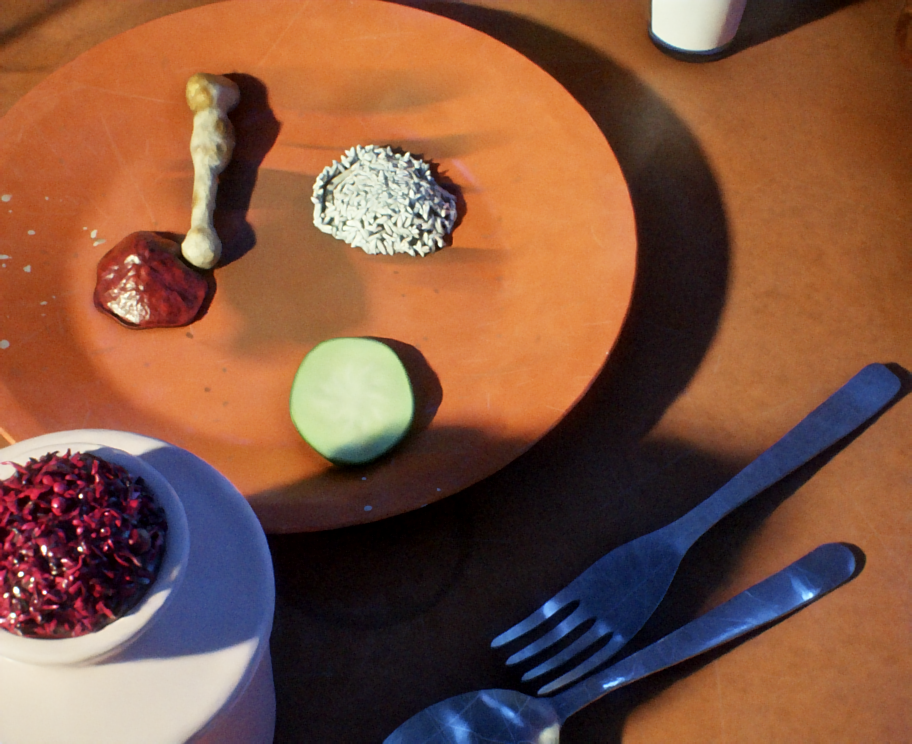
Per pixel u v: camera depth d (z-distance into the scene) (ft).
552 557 1.731
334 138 2.057
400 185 1.967
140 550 1.292
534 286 1.899
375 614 1.688
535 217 1.958
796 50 2.196
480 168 2.021
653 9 2.130
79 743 1.290
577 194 1.947
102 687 1.310
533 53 2.181
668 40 2.146
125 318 1.878
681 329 1.911
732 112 2.123
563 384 1.768
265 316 1.889
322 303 1.901
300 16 2.110
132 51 2.068
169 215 1.978
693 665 1.658
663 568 1.685
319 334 1.875
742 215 2.017
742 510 1.768
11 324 1.833
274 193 2.001
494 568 1.722
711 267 1.967
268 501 1.684
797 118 2.119
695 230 2.001
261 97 2.087
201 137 1.986
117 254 1.897
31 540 1.275
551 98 2.022
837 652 1.668
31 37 2.192
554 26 2.214
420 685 1.642
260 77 2.092
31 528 1.277
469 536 1.745
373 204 1.942
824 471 1.798
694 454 1.809
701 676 1.651
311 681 1.643
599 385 1.863
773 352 1.894
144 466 1.364
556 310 1.859
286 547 1.733
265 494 1.696
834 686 1.645
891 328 1.917
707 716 1.625
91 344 1.861
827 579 1.710
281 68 2.096
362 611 1.690
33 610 1.260
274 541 1.737
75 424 1.751
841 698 1.638
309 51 2.101
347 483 1.708
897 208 2.029
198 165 1.975
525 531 1.749
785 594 1.696
